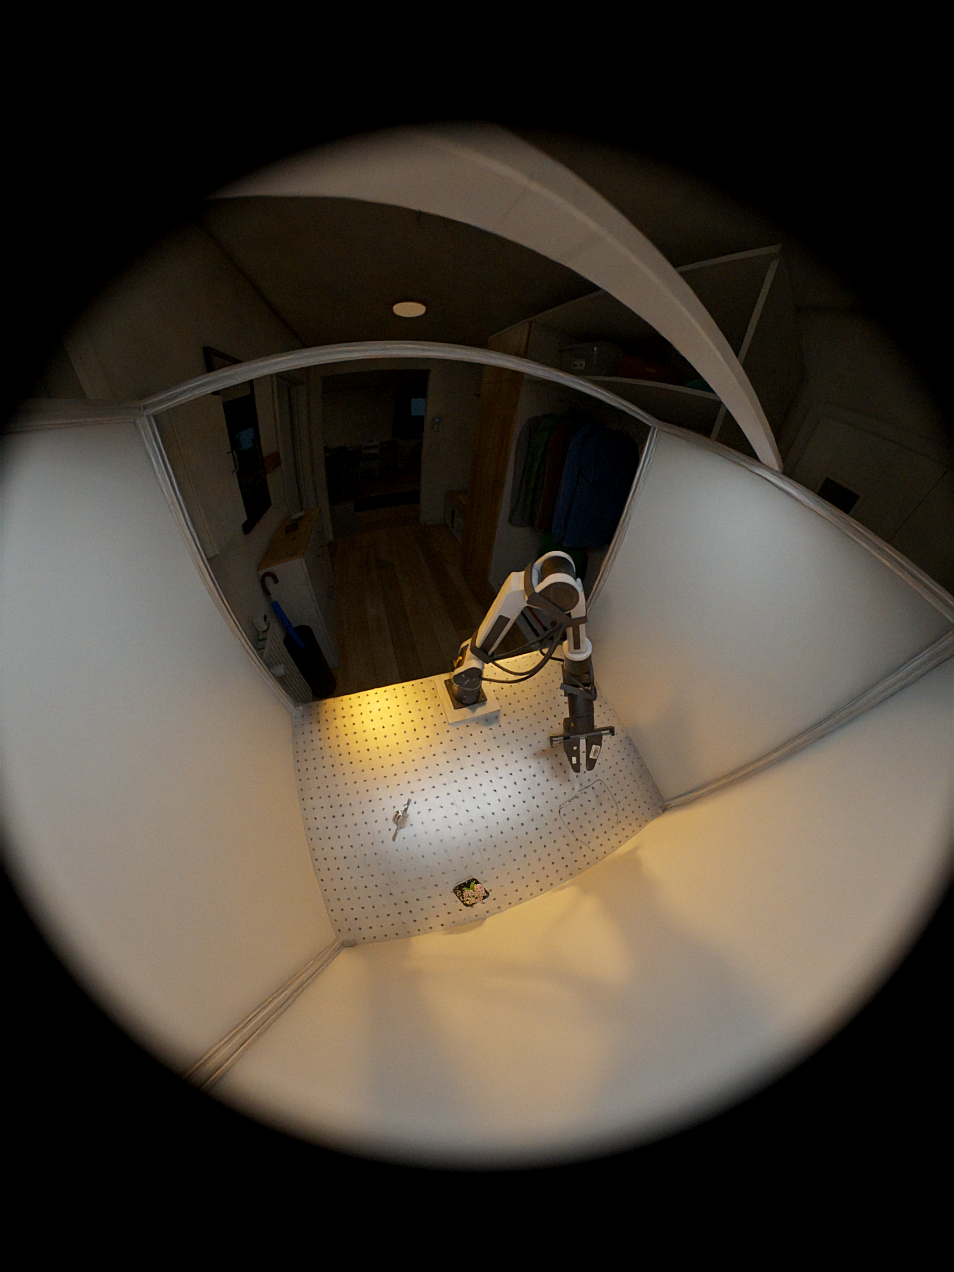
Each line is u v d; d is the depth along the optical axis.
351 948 0.222
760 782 0.227
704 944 0.064
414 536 2.977
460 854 0.438
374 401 3.922
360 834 0.430
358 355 0.148
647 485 0.436
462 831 0.476
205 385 0.081
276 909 0.169
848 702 0.118
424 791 0.529
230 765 0.250
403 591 2.285
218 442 0.371
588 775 0.586
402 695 0.685
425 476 2.682
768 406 0.239
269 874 0.207
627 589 0.598
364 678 1.675
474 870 0.415
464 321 0.913
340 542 2.805
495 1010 0.078
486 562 1.897
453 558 2.714
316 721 0.589
